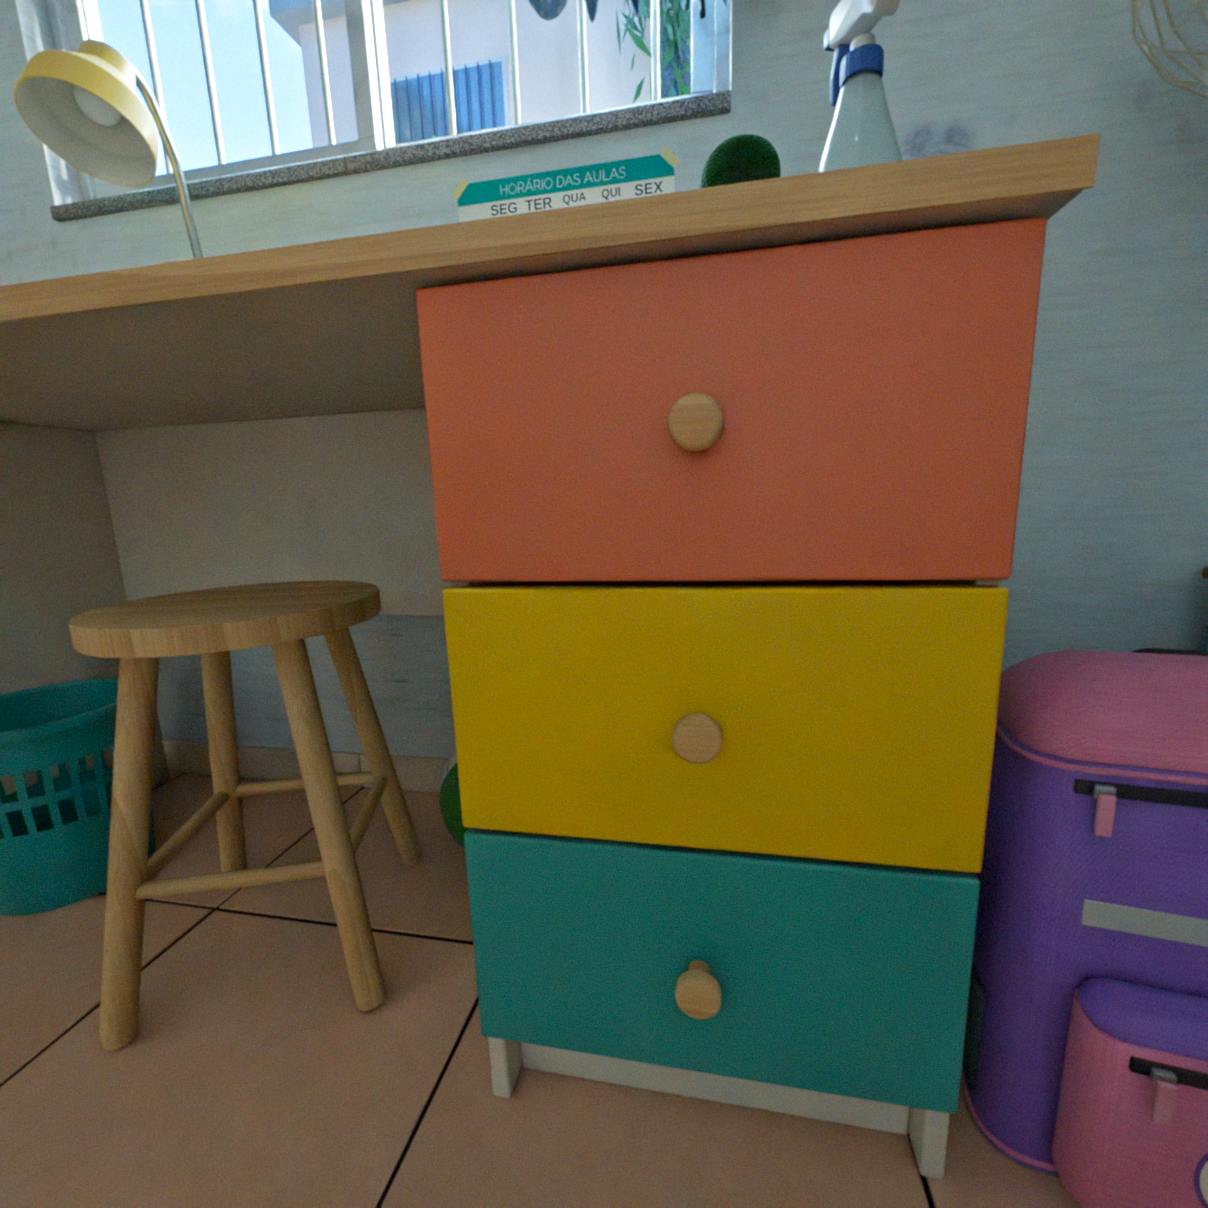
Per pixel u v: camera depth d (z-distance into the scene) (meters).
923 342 0.338
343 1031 0.612
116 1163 0.495
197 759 1.207
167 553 1.073
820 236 0.345
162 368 0.611
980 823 0.385
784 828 0.413
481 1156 0.490
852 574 0.371
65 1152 0.504
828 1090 0.448
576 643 0.418
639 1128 0.508
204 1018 0.633
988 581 0.371
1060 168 0.297
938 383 0.341
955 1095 0.427
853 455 0.357
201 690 1.180
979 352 0.334
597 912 0.458
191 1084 0.561
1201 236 0.725
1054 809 0.412
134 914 0.596
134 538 1.082
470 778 0.458
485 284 0.382
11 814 0.893
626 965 0.462
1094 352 0.771
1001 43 0.728
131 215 1.008
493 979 0.492
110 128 0.757
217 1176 0.483
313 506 0.994
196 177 1.032
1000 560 0.352
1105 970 0.418
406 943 0.731
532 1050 0.557
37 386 0.676
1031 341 0.328
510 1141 0.501
